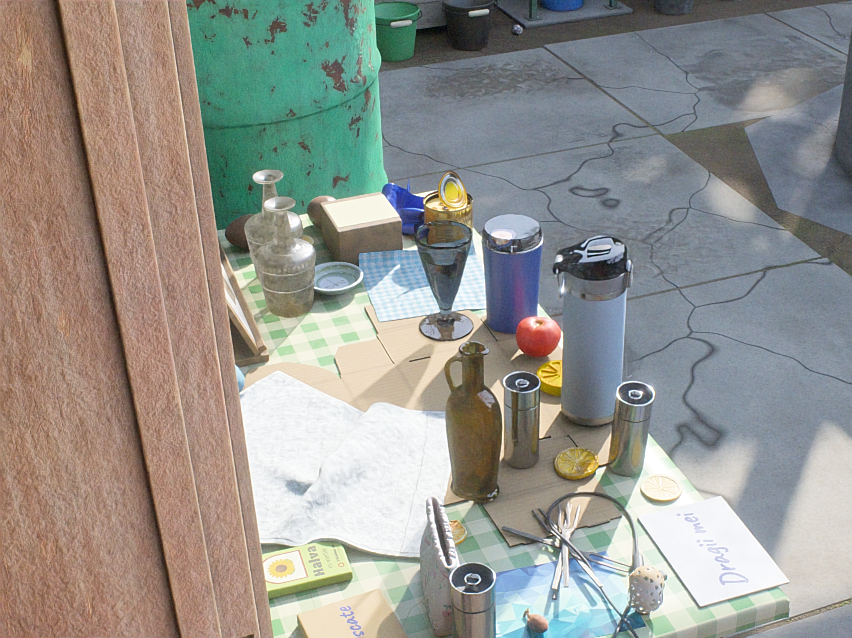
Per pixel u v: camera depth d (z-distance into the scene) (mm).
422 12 5273
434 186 4049
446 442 1614
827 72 4842
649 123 4451
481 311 1910
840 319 3258
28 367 766
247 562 904
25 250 728
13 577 840
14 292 739
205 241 794
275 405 1699
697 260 3561
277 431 1647
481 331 1854
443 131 4446
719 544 1433
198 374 811
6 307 742
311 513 1483
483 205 3916
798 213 3798
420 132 4445
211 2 2104
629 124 4445
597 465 1554
